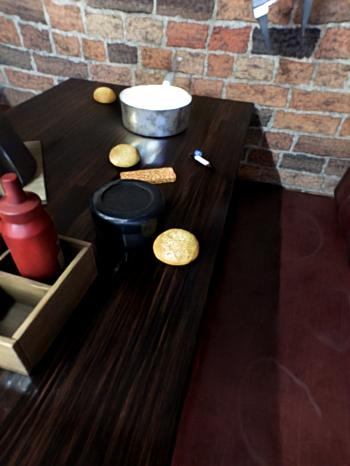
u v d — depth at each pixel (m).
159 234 0.535
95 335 0.397
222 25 0.969
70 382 0.353
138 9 1.005
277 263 0.919
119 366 0.368
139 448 0.311
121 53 1.100
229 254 0.938
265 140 1.158
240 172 1.270
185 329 0.408
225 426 0.595
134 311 0.425
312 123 1.077
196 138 0.848
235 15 0.946
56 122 0.885
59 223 0.558
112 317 0.417
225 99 1.092
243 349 0.711
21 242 0.351
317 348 0.720
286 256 0.944
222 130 0.894
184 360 0.377
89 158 0.740
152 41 1.048
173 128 0.836
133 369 0.366
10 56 1.227
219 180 0.690
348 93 0.997
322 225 1.064
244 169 1.257
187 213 0.595
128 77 1.146
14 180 0.324
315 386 0.660
